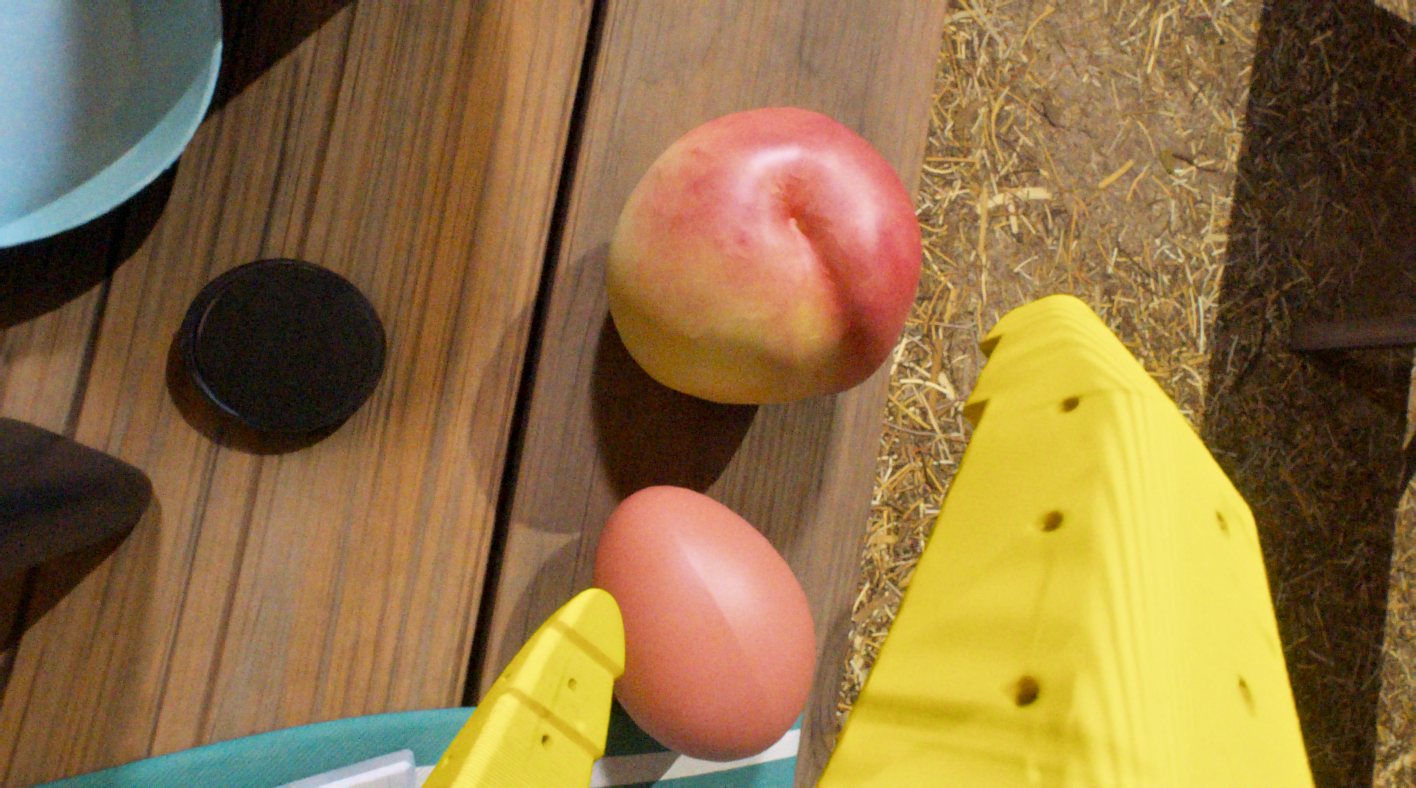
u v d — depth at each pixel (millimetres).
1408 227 1882
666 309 154
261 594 176
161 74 161
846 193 151
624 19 208
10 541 115
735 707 159
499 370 196
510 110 197
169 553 169
